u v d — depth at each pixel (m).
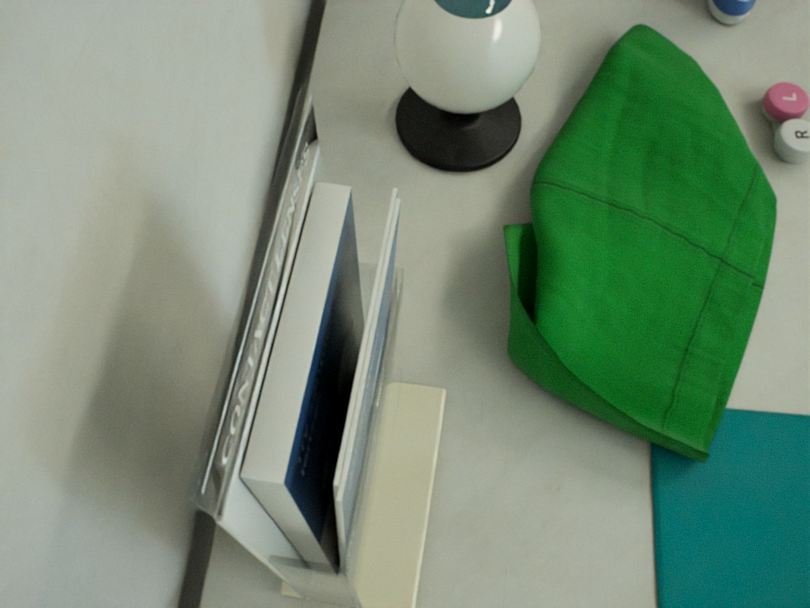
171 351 0.365
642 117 0.515
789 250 0.497
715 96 0.525
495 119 0.529
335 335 0.267
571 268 0.453
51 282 0.244
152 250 0.328
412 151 0.522
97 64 0.260
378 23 0.581
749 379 0.458
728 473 0.430
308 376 0.225
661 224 0.480
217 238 0.421
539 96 0.551
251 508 0.235
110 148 0.277
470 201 0.511
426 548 0.413
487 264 0.490
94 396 0.284
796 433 0.440
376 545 0.406
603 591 0.404
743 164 0.499
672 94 0.517
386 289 0.259
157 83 0.314
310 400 0.235
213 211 0.409
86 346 0.273
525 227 0.483
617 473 0.432
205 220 0.397
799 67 0.567
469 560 0.411
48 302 0.243
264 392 0.222
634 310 0.468
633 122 0.515
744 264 0.486
